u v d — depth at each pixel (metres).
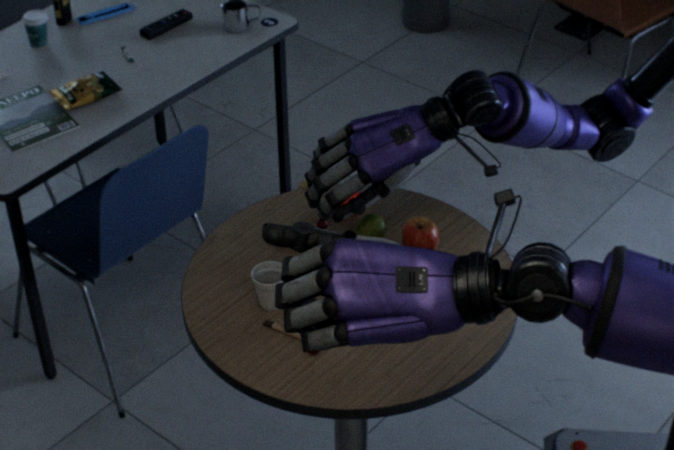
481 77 2.294
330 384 2.118
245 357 2.173
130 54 3.647
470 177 4.382
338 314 1.465
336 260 1.480
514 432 3.411
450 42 5.158
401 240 2.431
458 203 4.260
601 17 4.331
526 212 4.216
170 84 3.504
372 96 4.820
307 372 2.142
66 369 3.628
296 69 4.992
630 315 1.391
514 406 3.491
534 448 3.362
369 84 4.892
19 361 3.655
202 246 2.423
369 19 5.326
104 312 3.830
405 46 5.133
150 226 3.302
